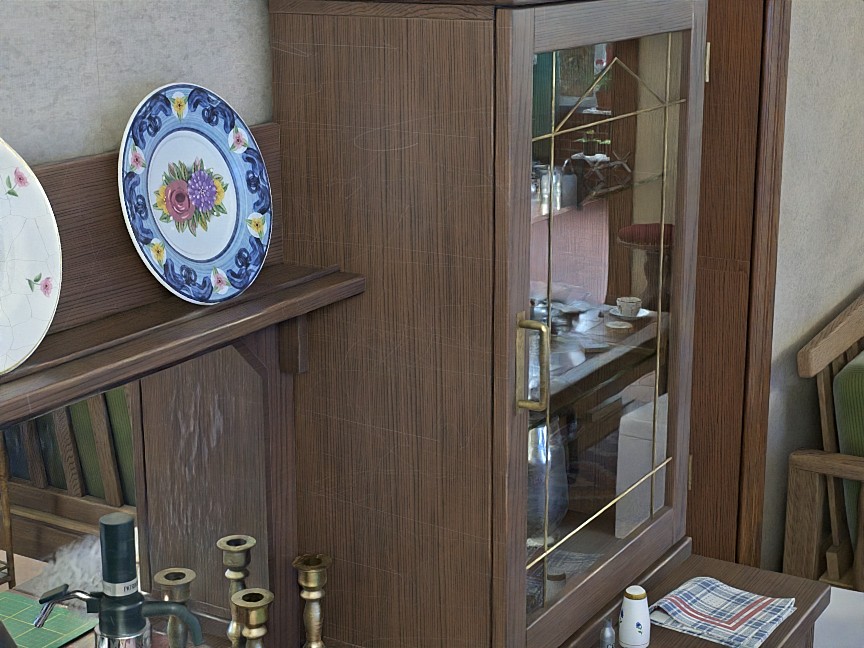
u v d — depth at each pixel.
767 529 3.591
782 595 2.043
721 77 3.175
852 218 3.874
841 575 3.549
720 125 3.200
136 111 1.478
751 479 3.385
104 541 1.359
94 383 1.326
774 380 3.489
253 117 1.706
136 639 1.376
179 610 1.383
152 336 1.429
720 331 3.303
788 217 3.421
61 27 1.437
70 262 1.441
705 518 3.422
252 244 1.607
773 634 1.932
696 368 3.352
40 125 1.430
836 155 3.680
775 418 3.533
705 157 3.232
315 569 1.715
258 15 1.690
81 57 1.465
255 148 1.625
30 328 1.340
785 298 3.480
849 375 3.445
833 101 3.601
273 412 1.742
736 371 3.304
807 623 1.997
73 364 1.340
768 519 3.588
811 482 3.454
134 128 1.473
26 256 1.349
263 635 1.648
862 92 3.802
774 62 3.153
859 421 3.440
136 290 1.526
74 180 1.432
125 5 1.507
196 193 1.559
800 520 3.489
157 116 1.505
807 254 3.582
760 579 2.093
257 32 1.692
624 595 1.890
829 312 3.805
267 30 1.707
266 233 1.626
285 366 1.733
